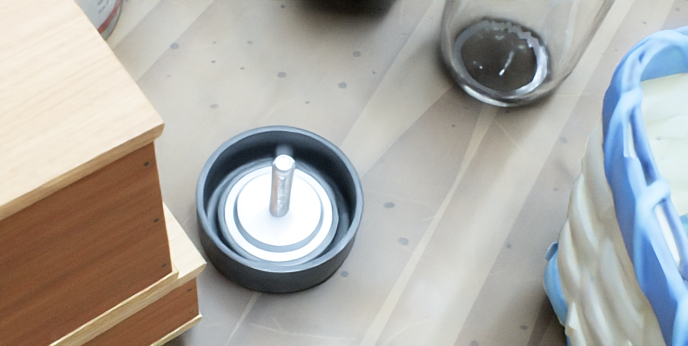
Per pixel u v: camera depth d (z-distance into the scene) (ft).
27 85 0.577
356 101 1.158
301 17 1.221
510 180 1.121
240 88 1.148
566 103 1.196
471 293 1.034
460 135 1.149
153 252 0.727
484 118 1.167
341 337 0.988
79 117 0.569
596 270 0.810
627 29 1.279
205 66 1.159
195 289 0.856
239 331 0.978
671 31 0.762
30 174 0.544
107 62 0.593
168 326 0.889
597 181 0.777
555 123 1.176
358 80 1.176
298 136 1.042
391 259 1.045
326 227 1.023
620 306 0.748
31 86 0.577
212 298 0.995
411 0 1.260
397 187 1.097
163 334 0.898
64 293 0.681
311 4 1.235
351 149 1.118
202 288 0.999
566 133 1.170
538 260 1.067
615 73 0.781
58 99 0.574
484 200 1.102
